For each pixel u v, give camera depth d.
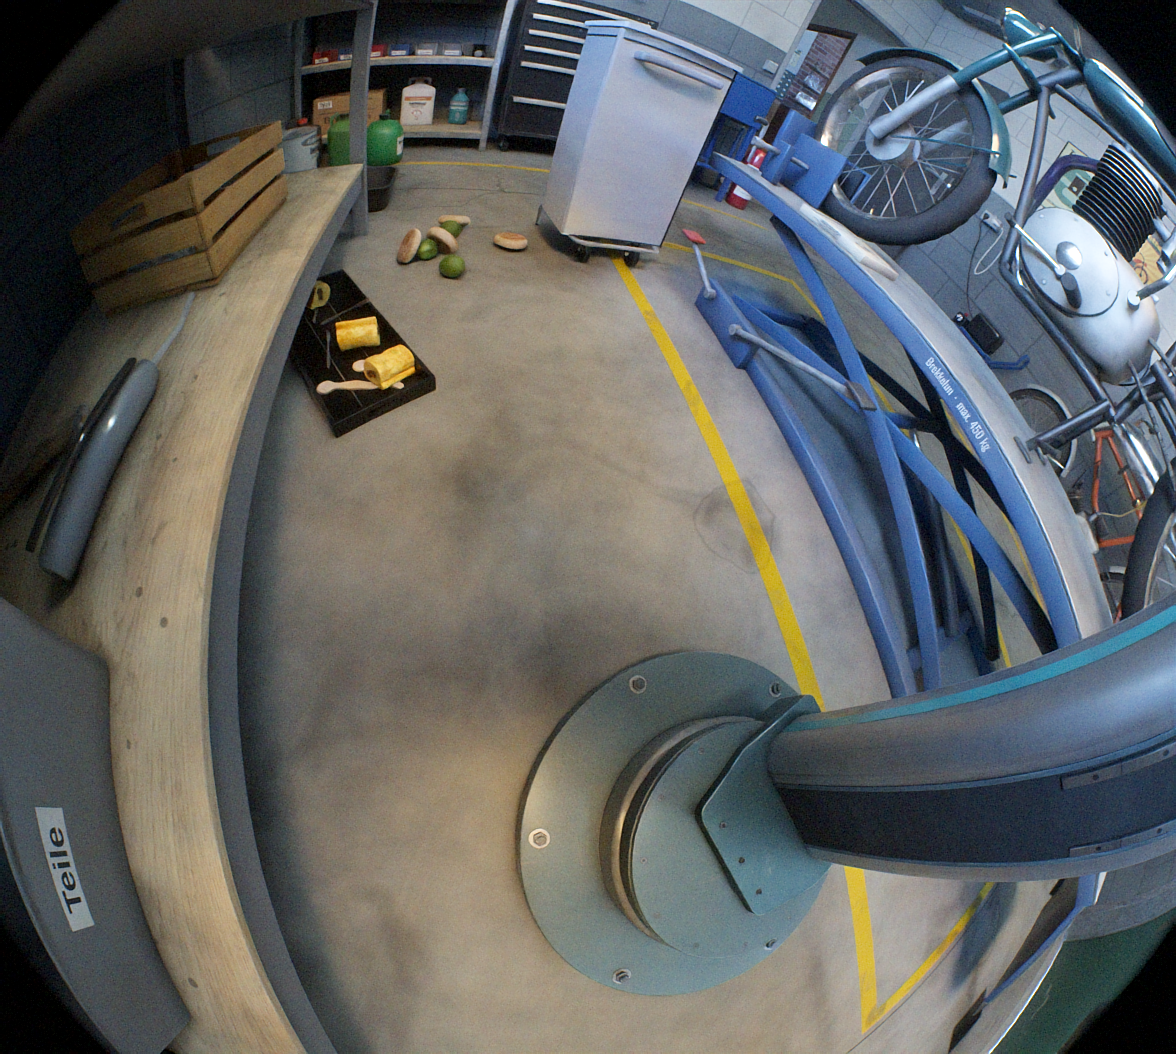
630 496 0.747
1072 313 0.325
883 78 0.486
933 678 0.636
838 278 2.040
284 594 0.504
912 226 0.642
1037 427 1.447
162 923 0.111
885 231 0.720
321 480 0.600
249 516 0.535
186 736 0.211
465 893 0.393
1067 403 1.217
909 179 1.646
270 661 0.457
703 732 0.448
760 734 0.439
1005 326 1.494
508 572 0.620
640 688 0.531
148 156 0.336
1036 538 0.396
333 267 0.863
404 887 0.376
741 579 0.729
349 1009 0.247
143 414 0.311
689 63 0.583
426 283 0.903
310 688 0.461
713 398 0.958
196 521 0.291
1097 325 0.280
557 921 0.367
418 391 0.713
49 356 0.276
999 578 0.518
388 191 1.018
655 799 0.390
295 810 0.379
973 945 0.403
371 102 1.184
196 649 0.246
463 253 1.011
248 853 0.224
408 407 0.711
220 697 0.272
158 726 0.203
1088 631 0.327
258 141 0.380
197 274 0.394
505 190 1.336
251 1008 0.104
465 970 0.334
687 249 1.429
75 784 0.105
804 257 0.820
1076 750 0.110
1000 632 0.937
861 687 0.691
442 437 0.700
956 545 1.043
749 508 0.817
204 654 0.253
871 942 0.427
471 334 0.846
